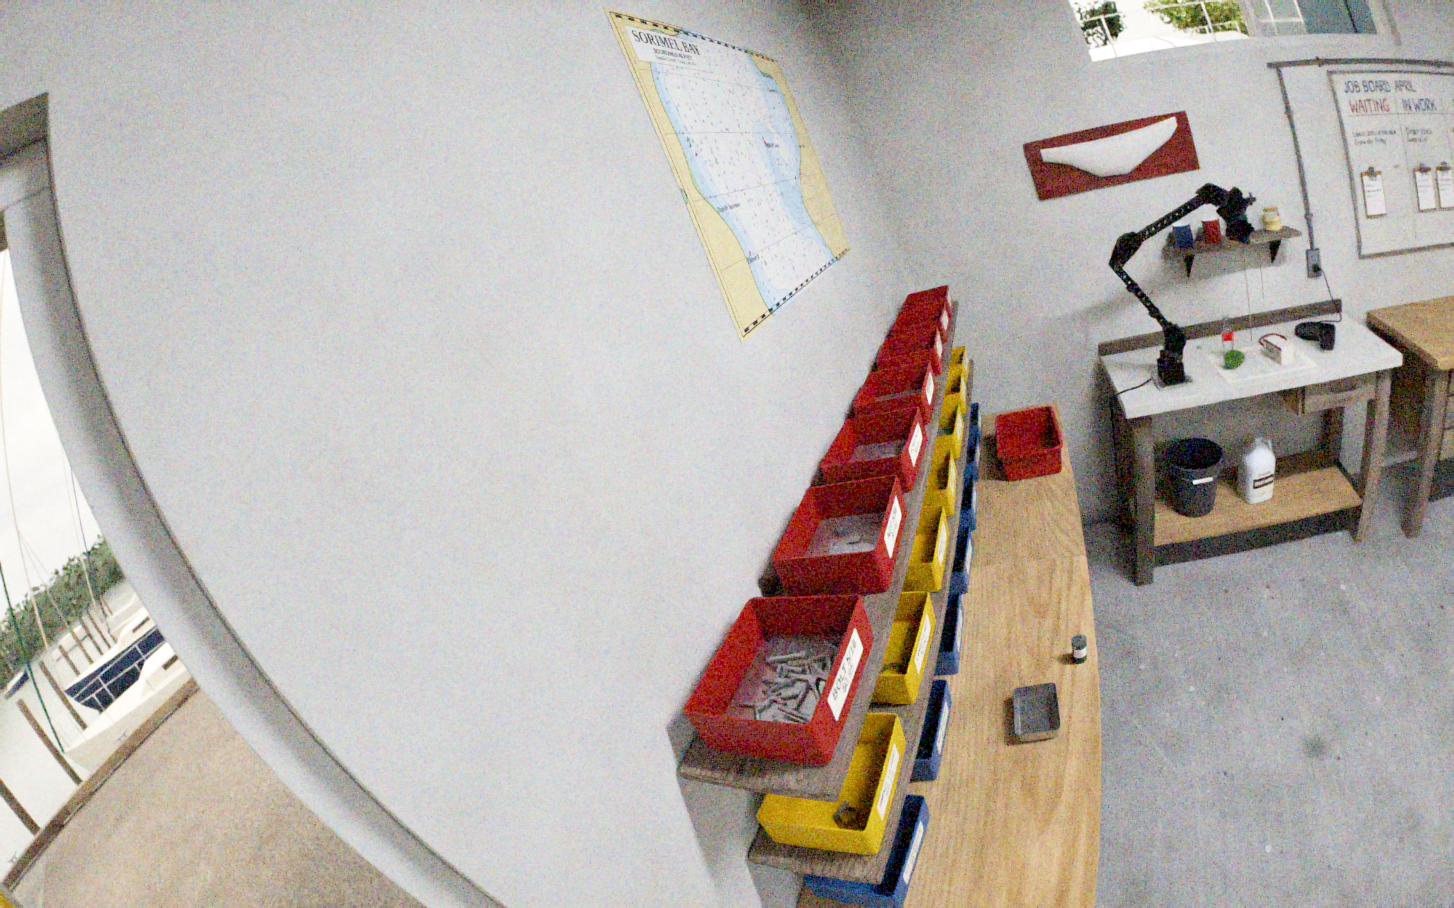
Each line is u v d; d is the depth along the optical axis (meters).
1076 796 0.749
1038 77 1.745
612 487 0.617
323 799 0.327
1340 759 0.873
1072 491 1.509
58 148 0.152
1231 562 1.830
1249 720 1.234
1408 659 0.897
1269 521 1.644
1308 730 1.042
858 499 0.948
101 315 0.204
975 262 2.226
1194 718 1.382
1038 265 2.115
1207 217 1.681
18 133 0.126
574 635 0.533
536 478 0.529
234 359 0.295
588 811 0.494
